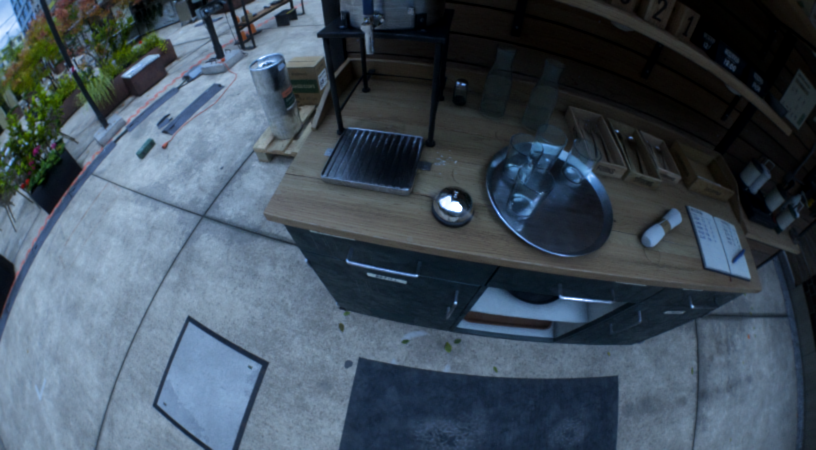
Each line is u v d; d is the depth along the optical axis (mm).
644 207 574
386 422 1013
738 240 498
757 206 577
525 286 626
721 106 569
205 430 873
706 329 1137
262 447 885
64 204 1582
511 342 1234
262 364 1124
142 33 6117
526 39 690
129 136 2230
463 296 748
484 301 918
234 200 1695
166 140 2120
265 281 1383
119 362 954
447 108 758
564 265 485
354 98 782
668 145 739
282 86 1534
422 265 630
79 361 849
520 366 1162
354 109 748
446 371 1159
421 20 441
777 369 731
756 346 939
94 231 1466
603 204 565
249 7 5274
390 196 571
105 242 1420
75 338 929
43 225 1424
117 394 834
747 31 325
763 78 310
